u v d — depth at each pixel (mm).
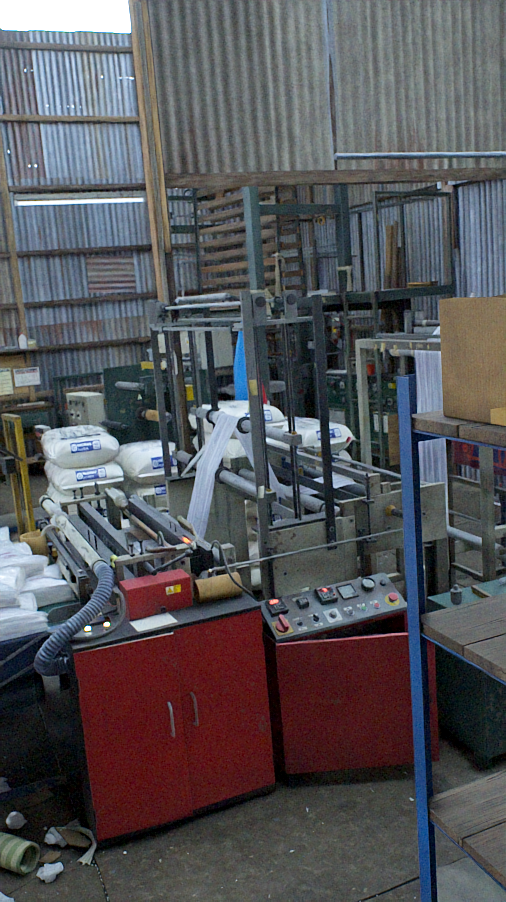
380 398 6949
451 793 1595
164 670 2859
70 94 9742
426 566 3599
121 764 2863
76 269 10058
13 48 9396
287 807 3079
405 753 3145
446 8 4989
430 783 1588
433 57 5009
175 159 4368
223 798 3058
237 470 4476
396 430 4780
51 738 3721
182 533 3412
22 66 9494
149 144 4165
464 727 3279
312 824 2969
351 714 3110
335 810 3038
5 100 9461
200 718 2971
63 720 3877
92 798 2857
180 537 3392
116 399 7049
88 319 10200
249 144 4543
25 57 9481
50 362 10091
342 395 8566
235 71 4465
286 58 4583
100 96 9874
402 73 4912
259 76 4531
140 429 7219
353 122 4821
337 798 3109
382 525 3446
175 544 3431
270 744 3106
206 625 2928
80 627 2792
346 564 3402
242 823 3007
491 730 3160
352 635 3407
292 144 4665
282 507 3849
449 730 3384
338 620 3175
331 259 9711
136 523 3897
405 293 6953
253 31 4468
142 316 10456
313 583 3352
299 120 4671
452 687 3317
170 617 2951
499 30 5193
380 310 8871
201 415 4194
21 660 2914
